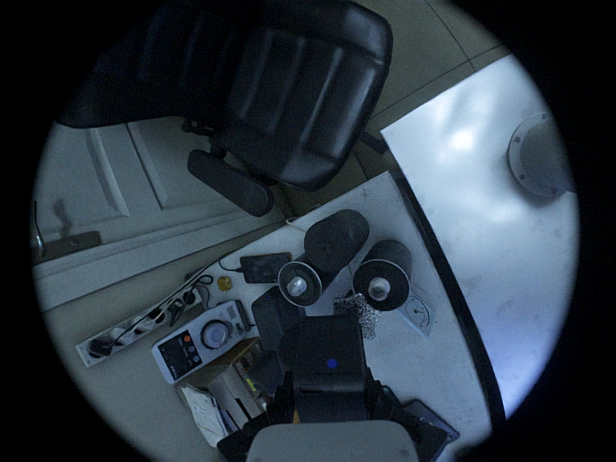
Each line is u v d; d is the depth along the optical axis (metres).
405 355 0.460
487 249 0.366
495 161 0.333
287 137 0.720
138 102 0.549
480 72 0.310
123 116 0.524
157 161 0.840
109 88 0.486
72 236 0.533
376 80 0.590
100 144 0.680
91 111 0.464
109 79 0.480
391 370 0.482
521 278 0.350
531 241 0.333
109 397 0.430
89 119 0.464
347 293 0.468
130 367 0.496
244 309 0.630
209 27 0.597
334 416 0.200
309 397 0.191
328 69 0.624
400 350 0.462
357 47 0.570
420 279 0.414
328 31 0.577
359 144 1.112
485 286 0.379
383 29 0.535
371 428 0.136
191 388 0.464
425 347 0.438
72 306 0.448
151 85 0.570
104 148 0.685
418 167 0.384
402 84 0.969
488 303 0.382
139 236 0.634
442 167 0.369
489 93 0.312
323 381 0.194
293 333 0.266
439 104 0.348
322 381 0.194
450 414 0.445
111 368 0.463
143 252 0.616
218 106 0.764
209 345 0.533
